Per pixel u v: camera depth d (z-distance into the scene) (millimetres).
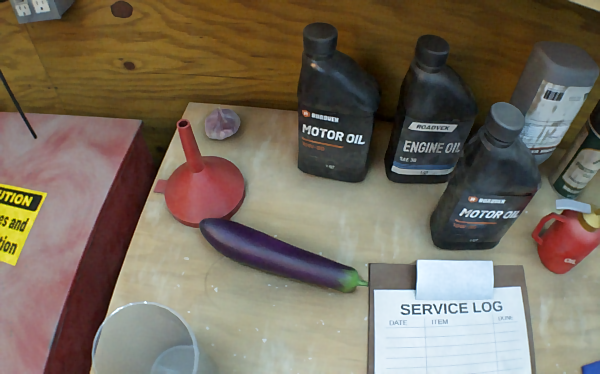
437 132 511
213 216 551
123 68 677
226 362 451
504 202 437
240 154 639
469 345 454
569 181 561
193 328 475
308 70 463
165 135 820
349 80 464
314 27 444
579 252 454
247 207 581
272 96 694
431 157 552
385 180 610
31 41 632
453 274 499
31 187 555
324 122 516
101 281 551
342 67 463
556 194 595
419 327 472
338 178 601
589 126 491
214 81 682
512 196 427
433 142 527
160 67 668
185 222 555
